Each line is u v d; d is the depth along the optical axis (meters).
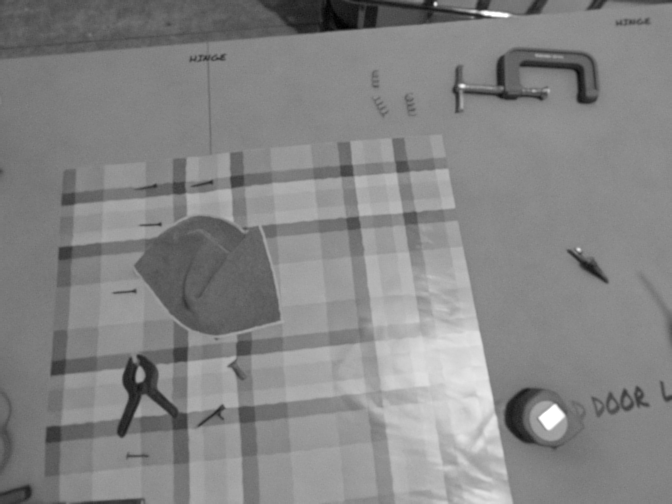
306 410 0.630
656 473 0.608
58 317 0.666
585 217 0.710
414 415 0.628
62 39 1.750
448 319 0.665
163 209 0.714
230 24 1.769
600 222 0.708
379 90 0.776
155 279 0.675
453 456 0.613
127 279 0.681
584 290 0.678
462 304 0.671
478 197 0.720
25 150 0.744
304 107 0.766
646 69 0.787
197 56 0.795
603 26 0.812
